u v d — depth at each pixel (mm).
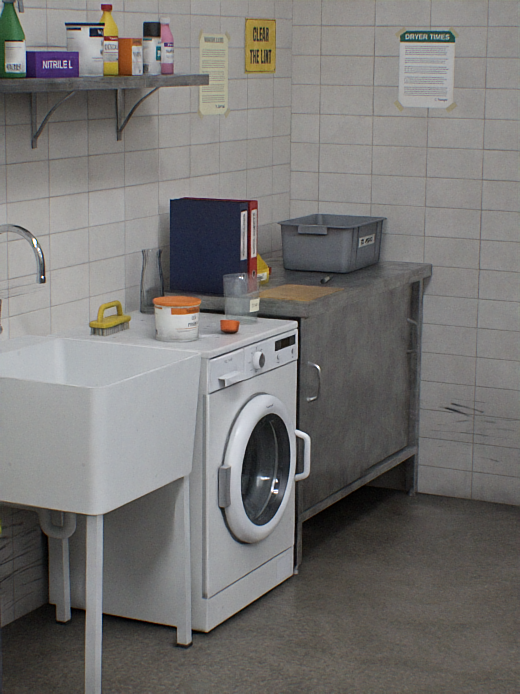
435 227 6167
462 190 6098
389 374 6036
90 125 5053
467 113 6042
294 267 5952
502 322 6111
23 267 4793
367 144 6235
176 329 4768
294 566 5376
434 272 6198
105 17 4763
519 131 5966
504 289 6087
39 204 4839
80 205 5042
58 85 4400
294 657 4645
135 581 4872
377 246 6132
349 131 6258
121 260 5294
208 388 4661
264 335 4952
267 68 6123
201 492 4722
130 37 5220
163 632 4832
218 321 5142
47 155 4854
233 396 4803
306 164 6358
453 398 6246
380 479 6435
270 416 4980
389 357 6021
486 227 6079
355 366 5672
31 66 4395
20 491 4258
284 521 5213
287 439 5089
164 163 5490
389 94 6163
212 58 5728
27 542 4944
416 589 5237
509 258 6059
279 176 6308
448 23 6018
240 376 4765
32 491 4241
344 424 5629
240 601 4976
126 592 4892
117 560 4888
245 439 4795
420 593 5199
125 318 4956
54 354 4757
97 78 4573
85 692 4268
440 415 6280
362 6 6154
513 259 6053
